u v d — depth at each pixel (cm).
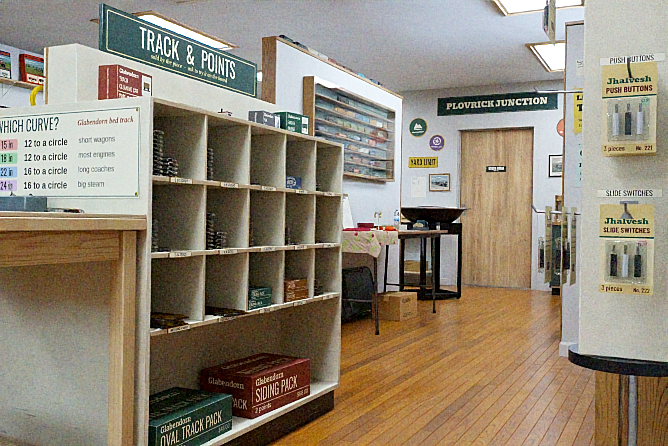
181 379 249.4
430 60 751.1
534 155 851.7
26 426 209.3
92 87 208.9
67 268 201.9
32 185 208.4
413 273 922.9
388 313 573.4
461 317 596.7
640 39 110.8
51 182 204.8
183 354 250.2
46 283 205.8
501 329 533.4
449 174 899.8
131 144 190.9
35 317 207.8
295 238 281.2
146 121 188.7
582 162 114.8
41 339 206.6
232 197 236.2
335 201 301.0
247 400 244.2
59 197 203.3
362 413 295.2
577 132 427.0
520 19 595.1
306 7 570.5
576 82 427.6
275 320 308.7
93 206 197.4
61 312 203.0
